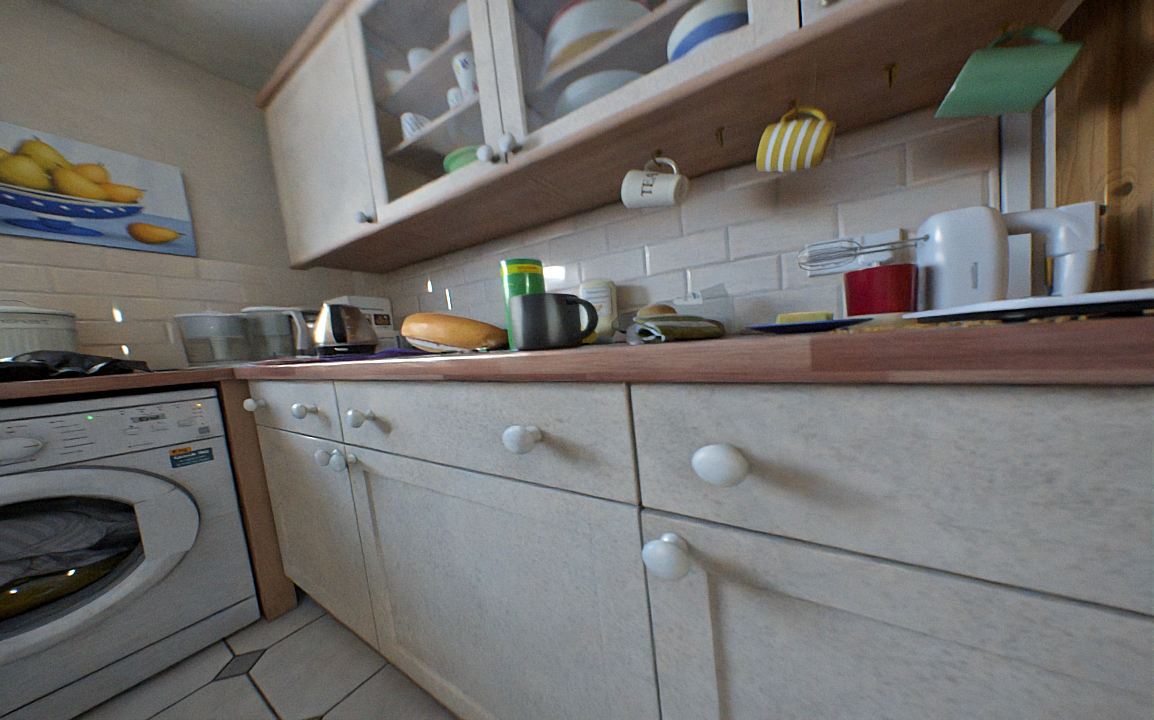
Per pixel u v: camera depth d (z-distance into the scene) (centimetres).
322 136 105.5
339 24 92.4
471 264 122.0
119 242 108.9
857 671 24.9
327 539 75.8
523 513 40.8
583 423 34.6
